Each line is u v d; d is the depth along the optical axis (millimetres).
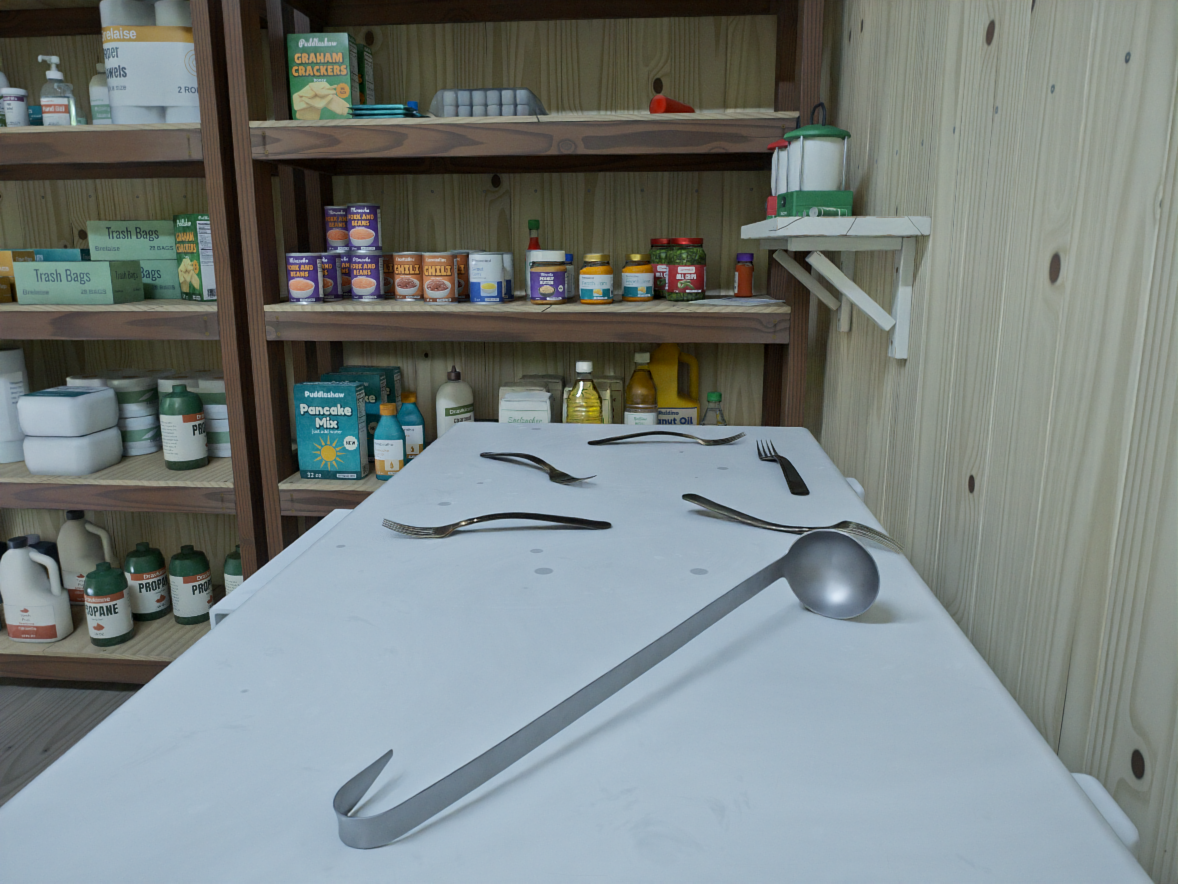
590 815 362
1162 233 597
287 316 1870
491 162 2181
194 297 2026
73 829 353
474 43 2145
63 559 2345
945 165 1070
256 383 1909
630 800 372
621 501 807
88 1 2143
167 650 2110
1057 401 754
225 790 379
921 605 571
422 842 346
